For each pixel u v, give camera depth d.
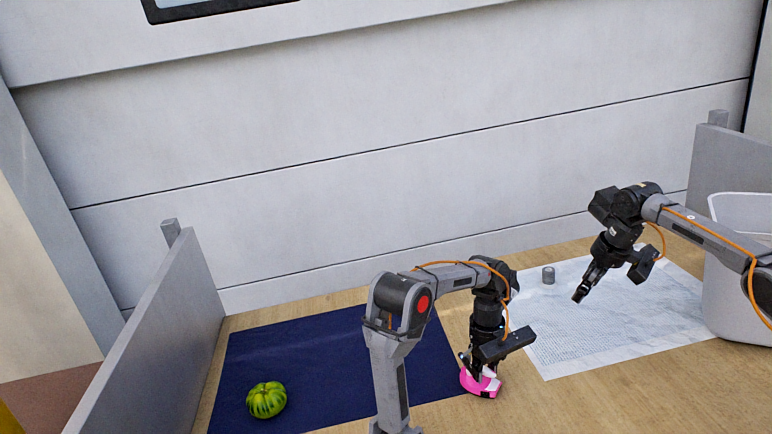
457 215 1.943
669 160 1.997
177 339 1.111
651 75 1.822
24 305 1.488
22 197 1.374
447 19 1.615
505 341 0.894
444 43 1.647
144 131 1.609
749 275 0.676
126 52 1.439
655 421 0.921
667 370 1.029
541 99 1.791
